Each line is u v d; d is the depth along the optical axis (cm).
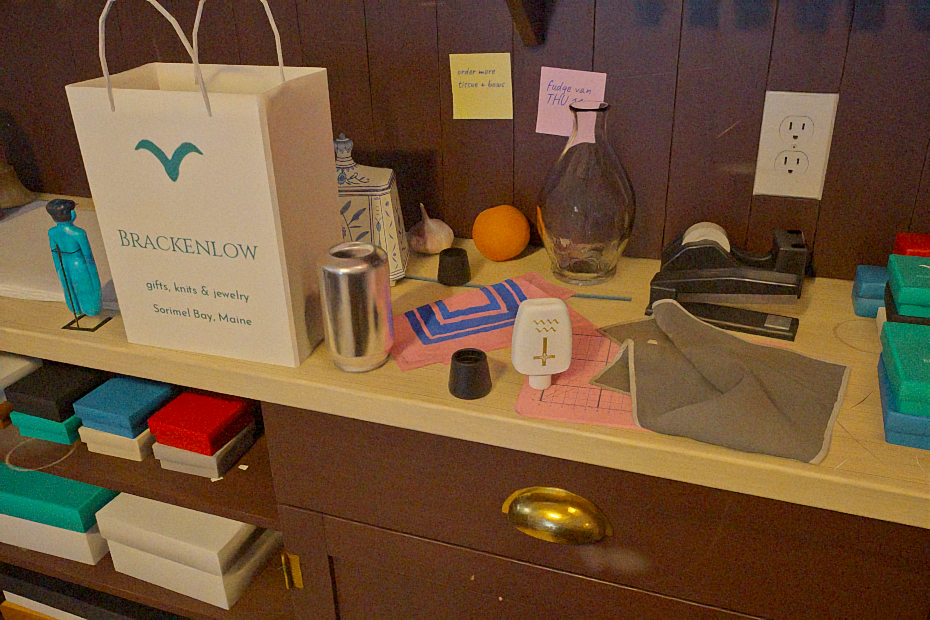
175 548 103.8
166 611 114.6
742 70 87.8
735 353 72.8
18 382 107.5
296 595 92.8
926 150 85.4
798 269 87.0
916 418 63.2
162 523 105.8
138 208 76.2
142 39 112.5
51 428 105.9
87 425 103.6
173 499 97.2
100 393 104.5
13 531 116.1
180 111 70.1
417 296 92.6
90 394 104.3
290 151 73.8
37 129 126.1
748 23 85.6
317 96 76.7
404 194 108.6
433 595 86.0
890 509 61.1
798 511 65.7
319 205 80.0
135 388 105.4
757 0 84.4
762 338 81.5
